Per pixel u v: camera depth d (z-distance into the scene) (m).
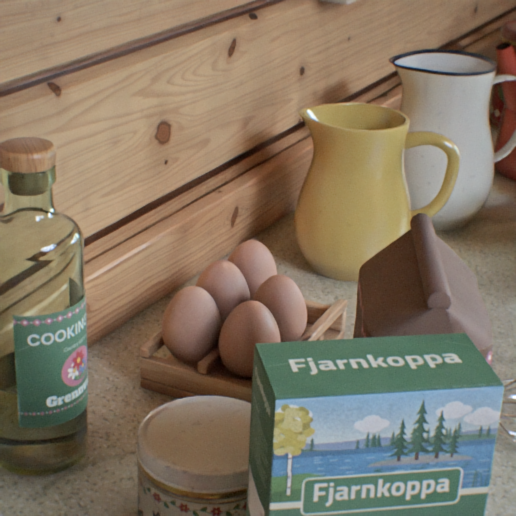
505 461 0.741
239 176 1.052
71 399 0.693
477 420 0.519
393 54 1.324
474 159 1.061
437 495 0.533
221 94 0.986
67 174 0.815
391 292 0.622
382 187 0.946
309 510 0.523
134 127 0.877
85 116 0.817
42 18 0.748
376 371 0.520
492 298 0.965
